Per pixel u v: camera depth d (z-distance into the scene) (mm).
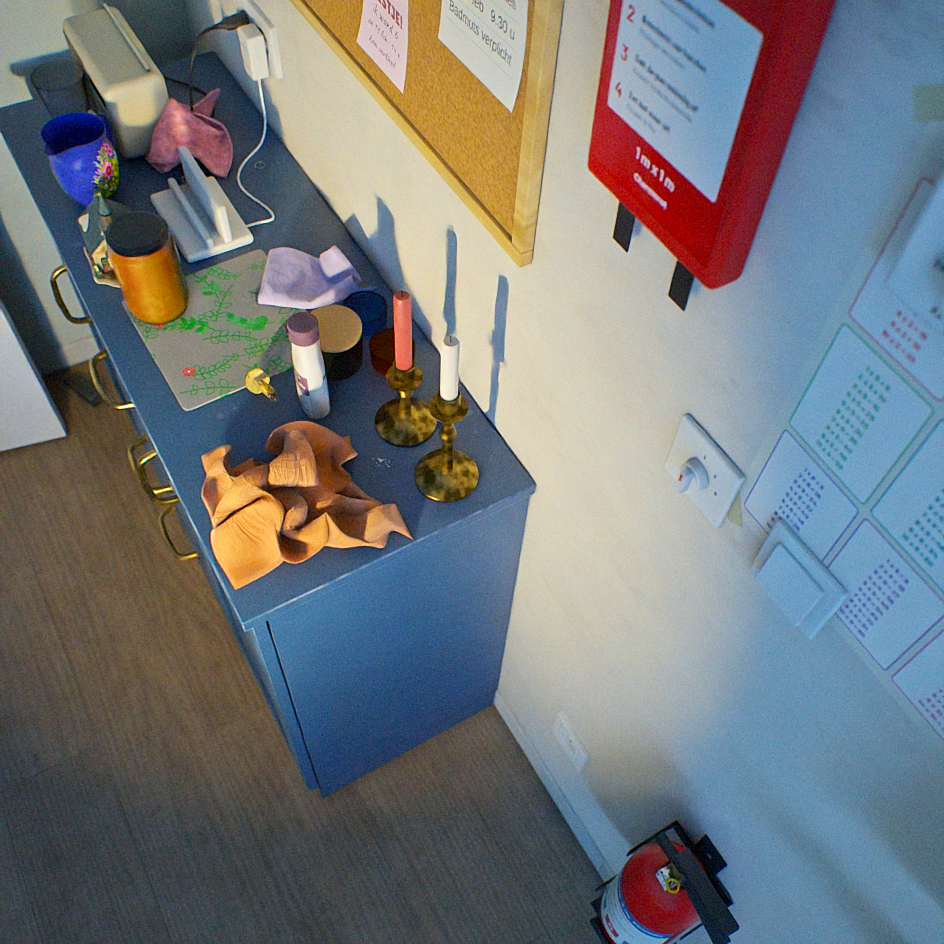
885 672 755
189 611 1990
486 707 1893
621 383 942
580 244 903
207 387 1307
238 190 1553
